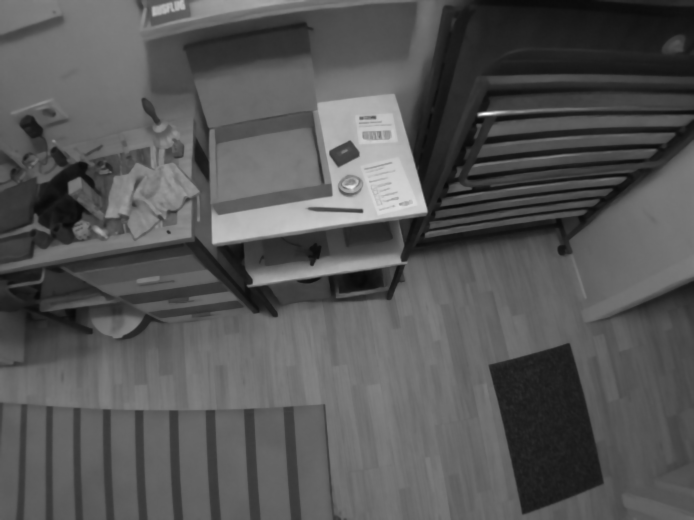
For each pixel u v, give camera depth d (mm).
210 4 721
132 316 1677
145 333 1738
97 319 1672
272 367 1681
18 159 995
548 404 1586
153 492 1481
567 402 1584
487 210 1373
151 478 1503
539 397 1599
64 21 699
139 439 1563
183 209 968
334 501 1478
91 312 1684
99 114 987
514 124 856
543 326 1716
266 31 825
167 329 1744
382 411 1608
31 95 854
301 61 913
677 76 725
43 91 855
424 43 958
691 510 1076
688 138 906
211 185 943
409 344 1706
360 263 1312
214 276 1265
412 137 1342
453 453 1536
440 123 1078
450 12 766
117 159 1031
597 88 763
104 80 884
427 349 1696
